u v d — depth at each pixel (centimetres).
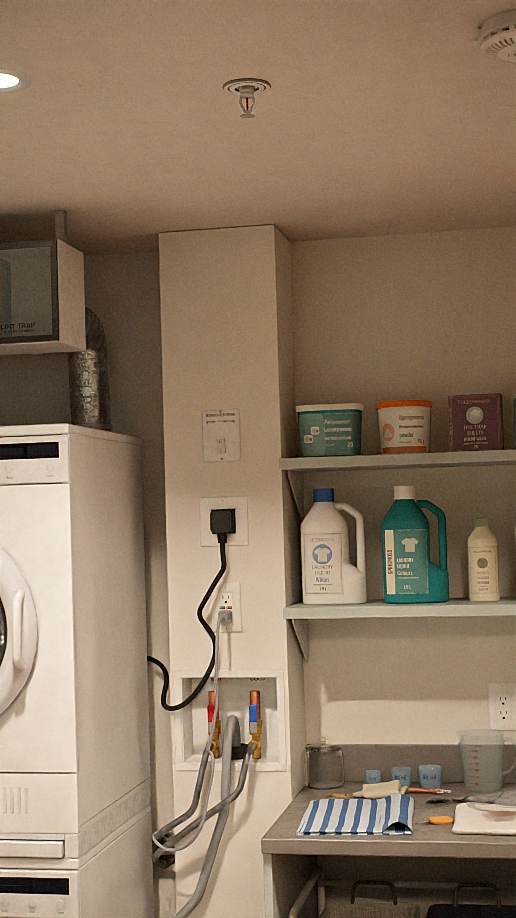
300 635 325.8
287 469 315.4
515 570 327.8
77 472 289.1
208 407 321.2
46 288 308.5
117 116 231.5
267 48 200.1
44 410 352.5
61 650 282.9
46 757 282.8
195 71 209.4
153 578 345.2
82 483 292.1
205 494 320.6
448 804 303.4
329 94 222.8
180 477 321.9
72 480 285.8
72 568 283.7
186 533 321.1
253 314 319.8
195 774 318.7
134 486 330.4
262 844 276.7
